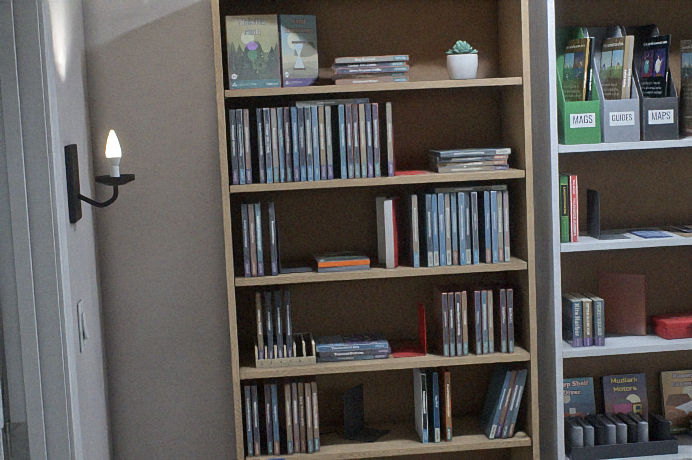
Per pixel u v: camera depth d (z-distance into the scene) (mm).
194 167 3266
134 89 3226
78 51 3052
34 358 2494
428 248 3066
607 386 3391
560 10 3286
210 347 3328
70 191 2714
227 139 3237
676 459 3188
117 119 3231
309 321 3317
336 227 3294
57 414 2523
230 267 3006
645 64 3258
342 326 3328
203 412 3347
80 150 2986
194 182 3271
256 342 3139
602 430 3211
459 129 3297
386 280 3325
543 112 3107
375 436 3217
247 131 2998
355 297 3322
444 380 3134
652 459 3192
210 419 3351
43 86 2450
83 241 2948
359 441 3189
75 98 2944
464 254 3079
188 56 3230
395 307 3337
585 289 3385
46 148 2458
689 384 3413
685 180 3378
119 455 3338
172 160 3258
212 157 3268
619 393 3392
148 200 3264
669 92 3137
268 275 3058
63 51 2776
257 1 3203
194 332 3319
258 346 3084
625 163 3355
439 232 3070
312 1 3217
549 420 3220
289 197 3272
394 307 3337
